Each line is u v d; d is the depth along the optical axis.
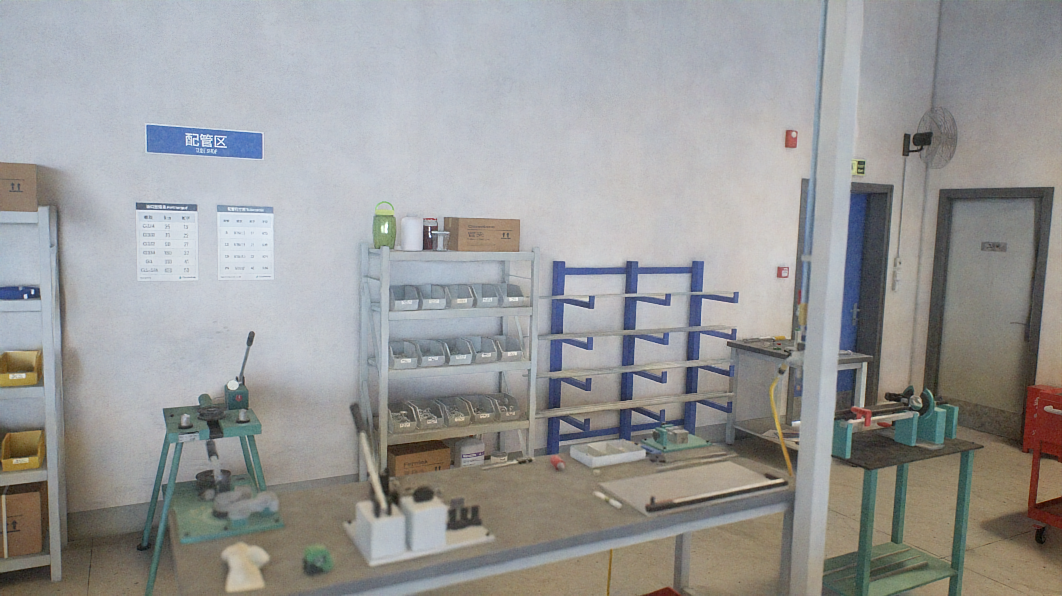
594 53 5.220
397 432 4.370
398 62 4.571
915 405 3.566
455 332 4.936
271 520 2.254
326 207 4.455
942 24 6.902
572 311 5.352
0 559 3.481
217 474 2.532
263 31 4.191
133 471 4.106
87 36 3.801
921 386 7.162
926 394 3.500
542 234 5.171
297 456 4.525
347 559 2.046
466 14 4.747
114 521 4.087
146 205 4.002
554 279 5.186
